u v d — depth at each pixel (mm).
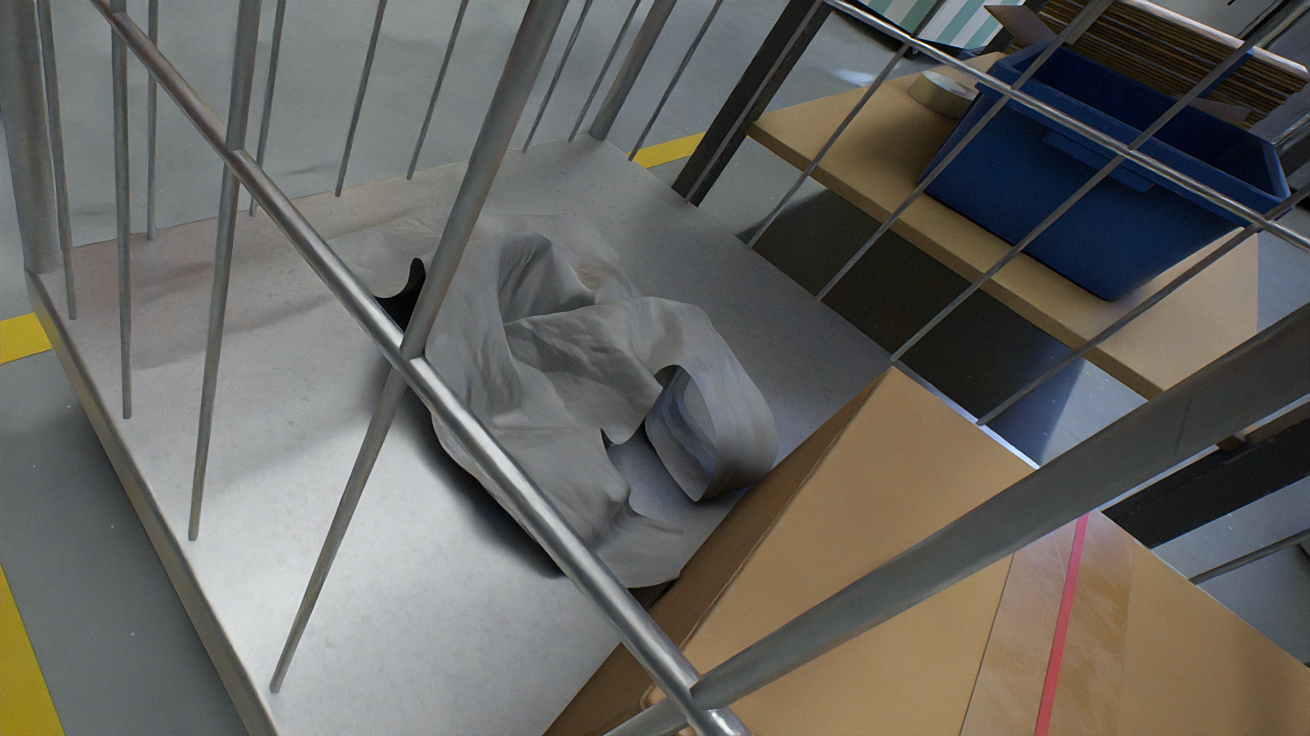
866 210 847
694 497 484
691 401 562
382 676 348
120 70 261
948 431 374
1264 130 2436
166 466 398
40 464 549
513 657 372
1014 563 314
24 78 379
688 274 701
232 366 463
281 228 192
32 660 452
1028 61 926
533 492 143
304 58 1184
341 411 460
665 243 734
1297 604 843
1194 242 732
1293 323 58
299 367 477
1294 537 511
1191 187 502
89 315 461
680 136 1383
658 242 731
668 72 1646
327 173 952
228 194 215
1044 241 826
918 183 910
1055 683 271
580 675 375
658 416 530
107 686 453
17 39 363
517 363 531
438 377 161
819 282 1104
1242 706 289
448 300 454
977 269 778
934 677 259
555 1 106
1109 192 768
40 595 482
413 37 1380
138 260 510
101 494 544
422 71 1275
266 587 364
